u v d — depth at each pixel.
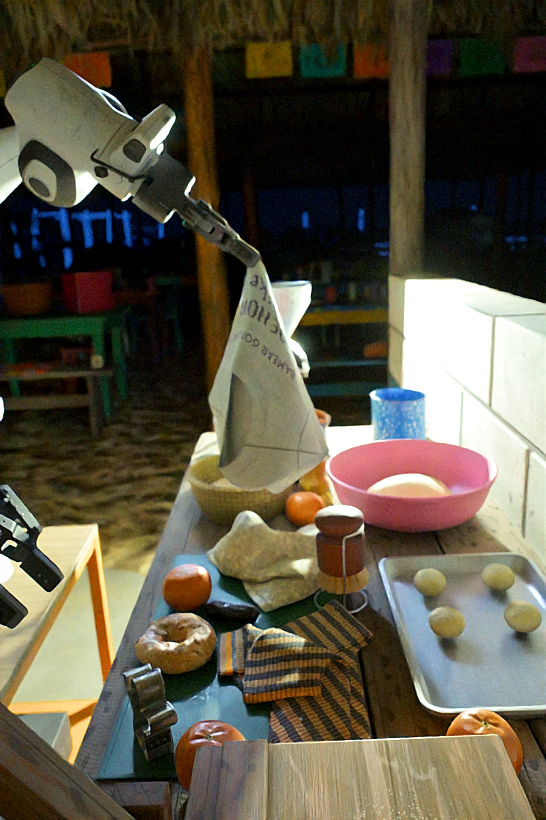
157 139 0.759
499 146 9.159
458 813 0.439
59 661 2.038
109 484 3.487
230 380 0.890
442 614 0.750
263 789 0.451
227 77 8.166
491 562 0.906
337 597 0.855
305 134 9.223
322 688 0.673
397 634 0.776
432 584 0.826
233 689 0.691
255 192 9.262
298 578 0.861
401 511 0.953
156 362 6.692
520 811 0.438
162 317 7.077
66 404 4.416
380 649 0.750
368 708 0.684
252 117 8.928
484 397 1.274
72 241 14.701
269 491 1.059
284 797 0.459
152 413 4.847
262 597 0.846
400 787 0.462
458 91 8.542
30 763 0.365
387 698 0.672
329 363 4.201
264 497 1.058
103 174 0.785
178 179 0.805
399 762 0.483
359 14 2.731
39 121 0.768
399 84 2.240
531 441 1.041
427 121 9.061
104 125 0.773
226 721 0.647
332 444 1.468
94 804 0.382
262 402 0.873
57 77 0.757
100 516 3.091
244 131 9.088
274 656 0.704
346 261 12.114
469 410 1.390
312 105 8.752
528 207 14.771
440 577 0.834
